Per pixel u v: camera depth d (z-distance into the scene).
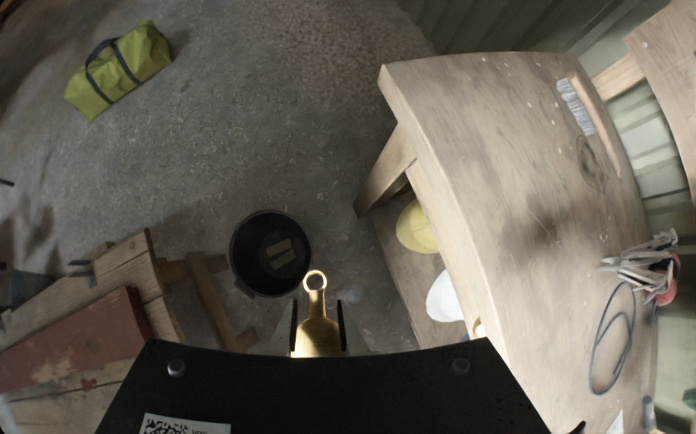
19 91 0.939
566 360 0.258
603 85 0.364
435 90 0.294
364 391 0.060
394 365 0.070
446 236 0.413
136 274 0.423
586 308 0.275
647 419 0.232
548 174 0.298
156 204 1.034
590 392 0.253
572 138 0.322
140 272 0.425
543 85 0.333
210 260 0.926
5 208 0.800
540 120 0.314
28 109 0.946
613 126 0.362
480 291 0.279
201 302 0.759
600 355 0.267
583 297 0.277
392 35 1.337
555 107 0.327
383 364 0.070
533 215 0.283
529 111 0.313
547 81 0.338
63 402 0.300
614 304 0.286
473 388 0.058
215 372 0.059
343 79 1.238
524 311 0.262
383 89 0.323
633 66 0.260
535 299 0.266
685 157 0.202
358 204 0.993
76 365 0.311
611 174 0.330
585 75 0.376
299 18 1.225
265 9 1.286
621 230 0.313
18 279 0.614
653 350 0.291
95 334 0.341
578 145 0.322
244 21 1.256
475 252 0.267
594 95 0.367
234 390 0.054
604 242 0.299
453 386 0.060
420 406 0.055
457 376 0.064
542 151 0.303
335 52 1.230
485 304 0.275
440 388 0.060
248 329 0.976
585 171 0.314
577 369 0.258
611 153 0.305
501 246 0.270
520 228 0.277
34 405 0.257
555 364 0.255
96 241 0.948
